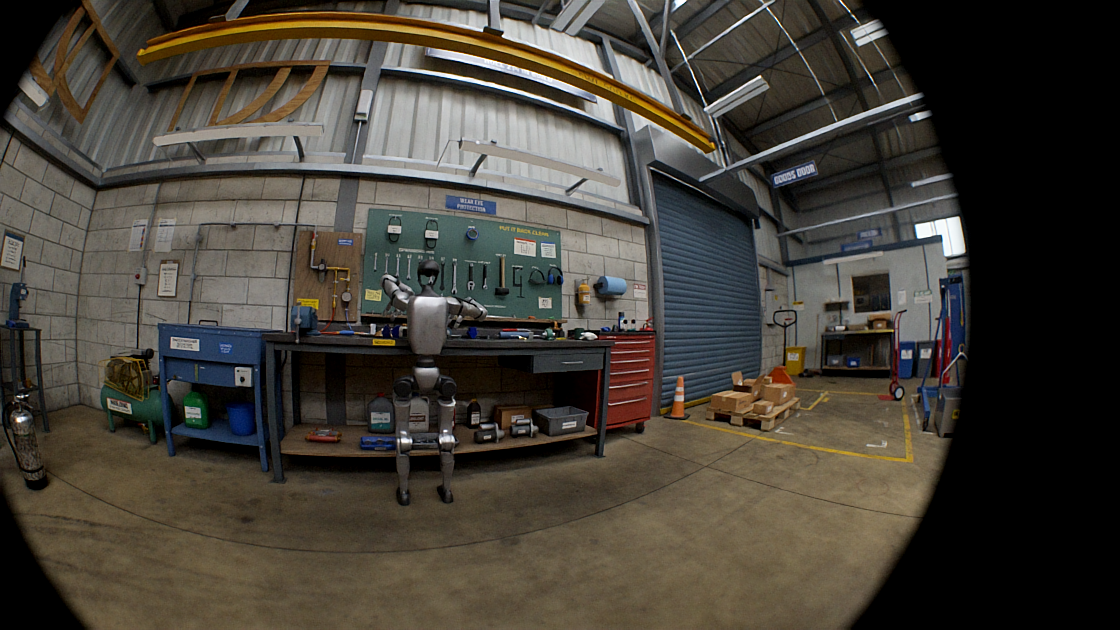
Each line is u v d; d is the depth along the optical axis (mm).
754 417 2119
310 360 2250
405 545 1115
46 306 1031
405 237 2503
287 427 2150
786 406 2128
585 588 805
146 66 1708
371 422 2108
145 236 1820
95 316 1584
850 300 3219
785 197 5503
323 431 1895
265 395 2119
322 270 2252
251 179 2162
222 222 2034
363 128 2467
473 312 1711
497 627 653
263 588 659
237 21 980
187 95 1926
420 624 658
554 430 2133
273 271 2202
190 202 1980
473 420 2348
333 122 2588
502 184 2722
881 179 2821
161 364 1416
